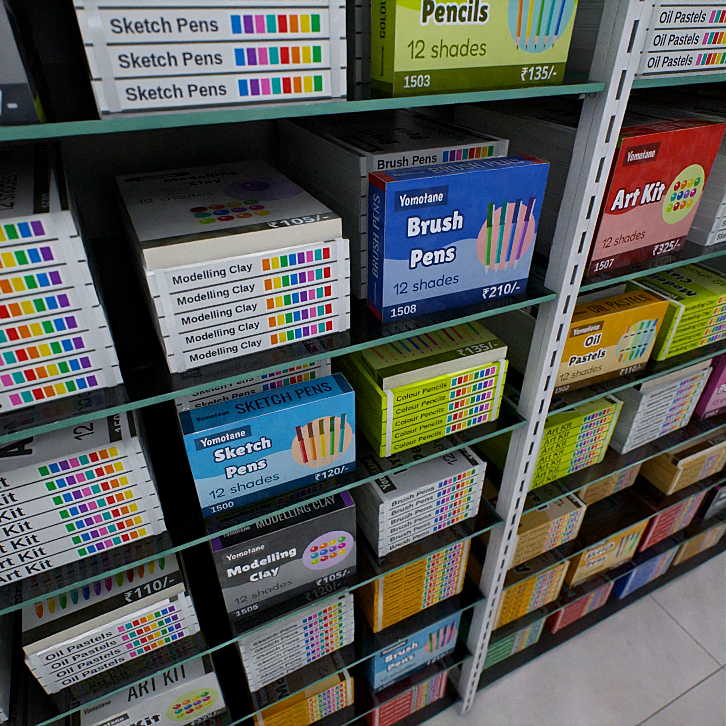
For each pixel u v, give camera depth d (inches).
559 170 26.59
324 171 24.89
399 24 16.64
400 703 45.45
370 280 23.08
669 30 21.81
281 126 28.52
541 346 27.29
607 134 21.60
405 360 26.19
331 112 16.28
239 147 32.02
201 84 15.26
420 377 25.94
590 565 48.17
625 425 38.63
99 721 28.28
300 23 15.52
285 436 23.54
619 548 48.89
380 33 17.46
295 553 28.17
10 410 17.94
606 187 24.42
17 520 20.05
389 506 30.06
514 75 19.40
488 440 38.84
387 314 22.77
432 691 47.22
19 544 20.63
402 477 31.25
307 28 15.66
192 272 18.12
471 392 27.68
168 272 17.82
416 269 22.12
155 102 15.01
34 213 15.47
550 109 30.28
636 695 51.94
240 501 24.53
